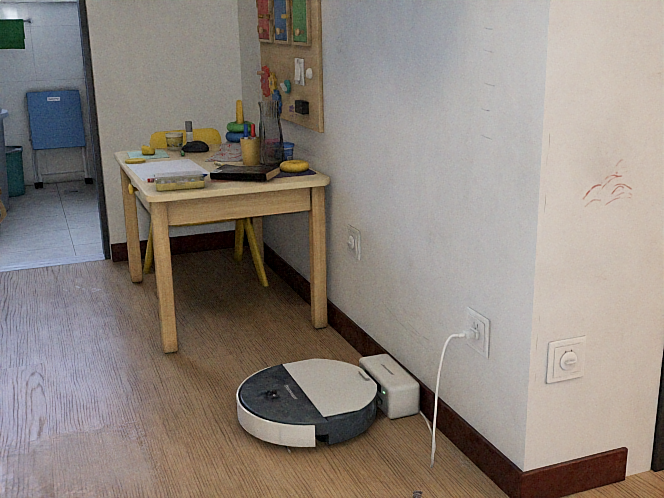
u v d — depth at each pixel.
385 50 1.931
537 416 1.547
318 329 2.488
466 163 1.636
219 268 3.104
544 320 1.492
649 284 1.562
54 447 1.839
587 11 1.352
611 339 1.564
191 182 2.225
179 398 2.060
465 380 1.750
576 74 1.377
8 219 3.928
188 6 3.067
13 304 2.761
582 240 1.475
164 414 1.980
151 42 3.053
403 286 1.995
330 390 1.908
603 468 1.631
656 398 1.650
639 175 1.483
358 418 1.822
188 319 2.592
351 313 2.359
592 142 1.426
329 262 2.487
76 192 4.481
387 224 2.041
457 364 1.776
